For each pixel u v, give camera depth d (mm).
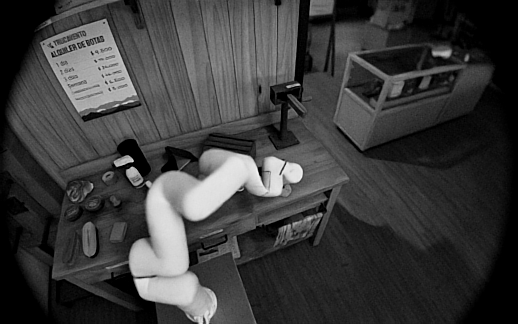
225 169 524
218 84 1192
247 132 1449
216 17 961
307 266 1723
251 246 1665
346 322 1447
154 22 885
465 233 1796
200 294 677
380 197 2106
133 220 1052
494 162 2322
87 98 980
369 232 1880
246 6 971
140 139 1246
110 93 1009
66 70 863
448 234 1808
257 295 1599
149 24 883
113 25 832
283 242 1318
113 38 860
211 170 562
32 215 1159
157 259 546
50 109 943
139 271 562
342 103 2497
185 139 1335
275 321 1480
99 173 1263
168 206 550
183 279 604
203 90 1185
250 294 1606
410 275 1618
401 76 1815
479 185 2124
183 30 950
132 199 1134
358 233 1881
